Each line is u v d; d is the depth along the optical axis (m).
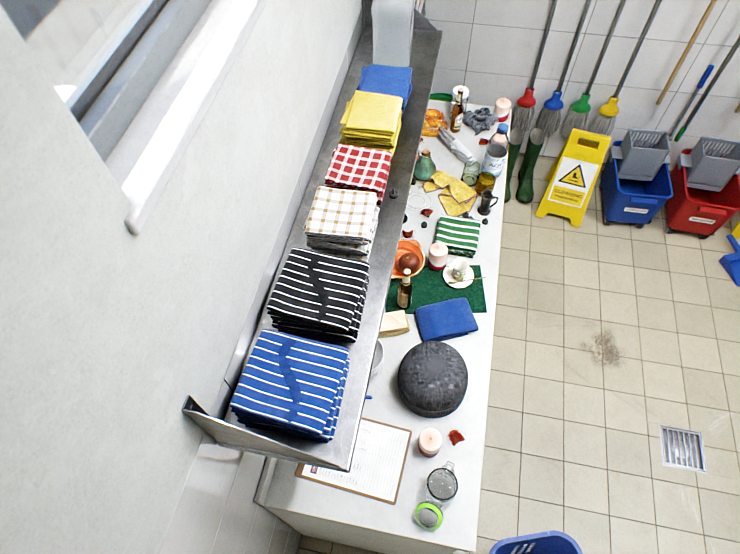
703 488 2.349
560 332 2.790
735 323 2.789
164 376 0.855
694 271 2.974
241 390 1.052
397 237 1.399
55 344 0.593
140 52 0.802
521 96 3.089
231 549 1.345
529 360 2.708
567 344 2.751
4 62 0.473
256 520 1.537
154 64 0.820
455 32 2.883
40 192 0.537
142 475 0.834
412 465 1.571
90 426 0.681
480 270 1.942
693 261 3.012
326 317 1.166
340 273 1.231
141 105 0.804
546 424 2.524
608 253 3.059
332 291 1.206
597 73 2.918
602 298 2.896
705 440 2.462
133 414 0.779
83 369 0.649
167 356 0.855
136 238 0.718
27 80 0.501
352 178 1.422
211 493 1.145
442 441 1.608
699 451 2.459
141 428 0.808
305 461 1.088
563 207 3.116
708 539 2.236
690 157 2.989
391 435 1.618
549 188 3.071
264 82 1.083
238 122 0.987
